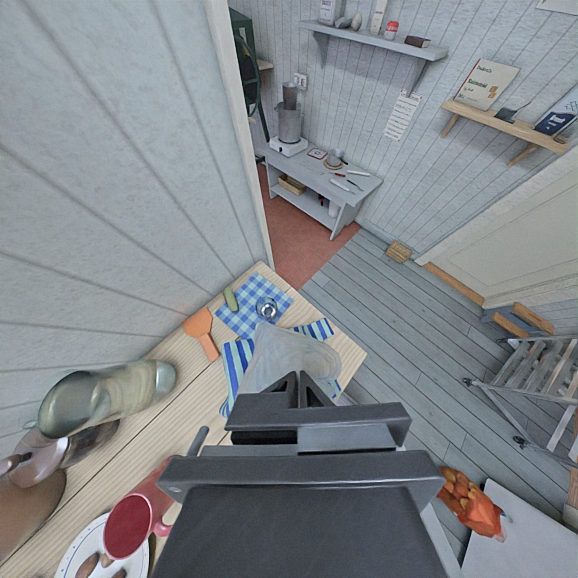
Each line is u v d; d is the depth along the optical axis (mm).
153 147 171
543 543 605
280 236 1591
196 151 204
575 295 903
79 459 262
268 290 476
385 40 683
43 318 193
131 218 199
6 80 96
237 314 443
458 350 1204
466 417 1022
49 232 153
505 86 614
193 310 433
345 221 1514
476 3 570
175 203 227
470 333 1265
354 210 1492
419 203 1186
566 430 1007
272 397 73
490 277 1254
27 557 247
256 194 315
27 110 108
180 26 132
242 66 1034
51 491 265
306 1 855
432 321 1294
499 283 1233
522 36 555
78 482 289
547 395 721
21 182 124
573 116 556
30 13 89
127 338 320
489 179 859
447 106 708
